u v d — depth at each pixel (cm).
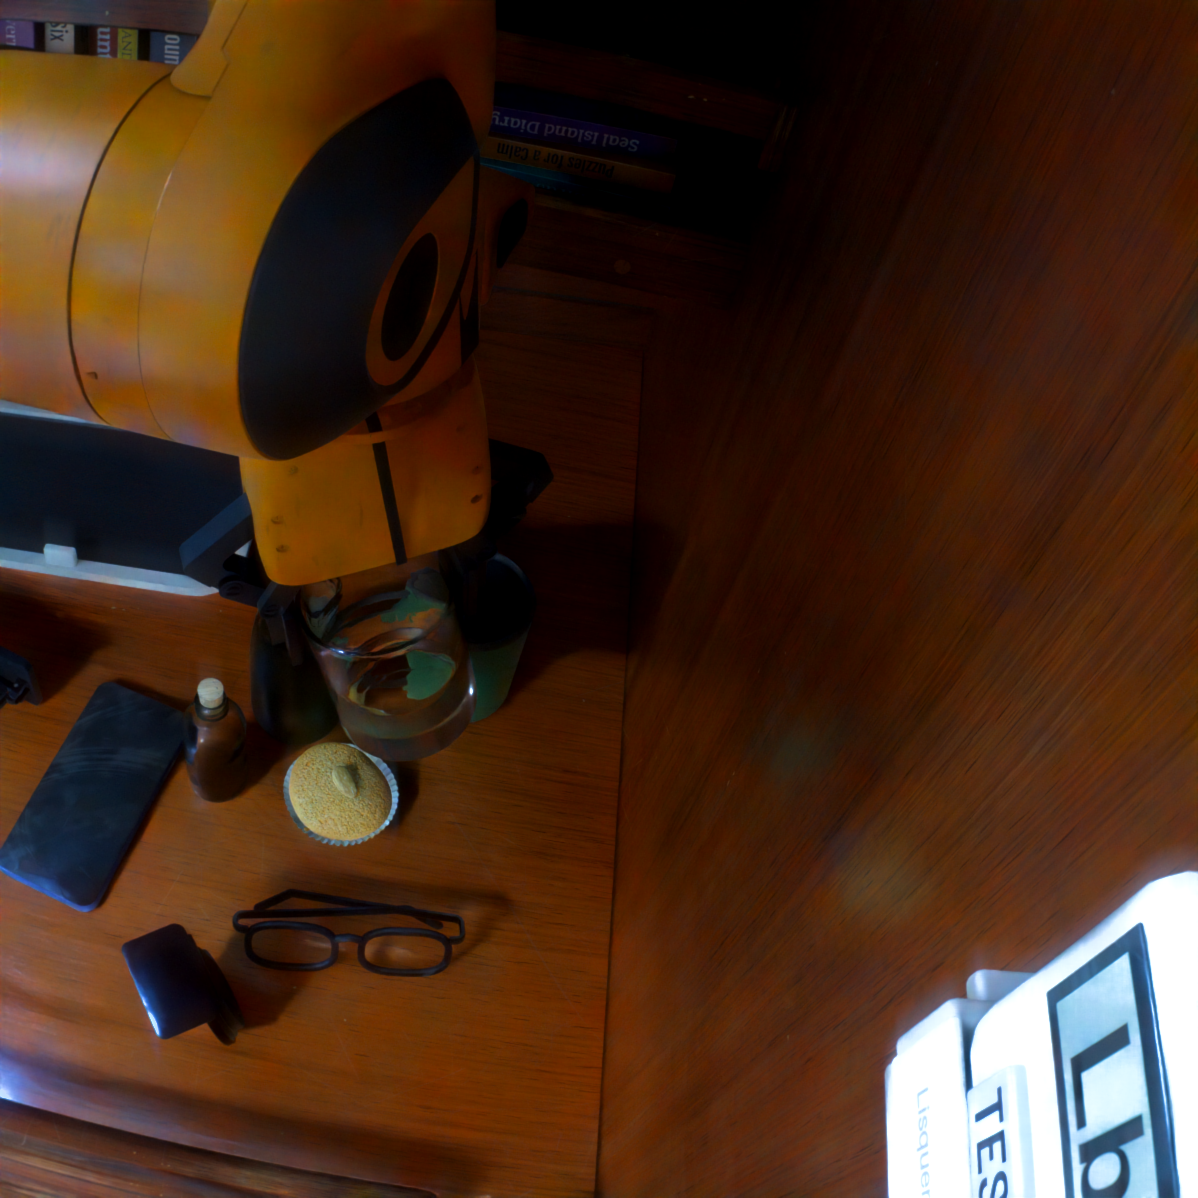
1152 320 23.2
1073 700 24.3
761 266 63.9
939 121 38.4
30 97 23.8
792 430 51.7
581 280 102.6
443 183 26.5
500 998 67.0
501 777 76.5
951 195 36.4
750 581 54.3
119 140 23.3
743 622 54.2
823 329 49.4
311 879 68.8
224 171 23.1
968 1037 18.1
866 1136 29.6
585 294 103.6
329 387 26.0
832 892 36.5
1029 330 29.4
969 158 35.2
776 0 72.9
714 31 87.1
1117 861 21.3
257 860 68.7
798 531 48.0
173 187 23.0
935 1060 18.2
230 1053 60.8
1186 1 22.3
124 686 73.7
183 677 75.3
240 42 24.1
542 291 103.0
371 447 42.7
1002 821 26.5
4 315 24.2
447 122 27.5
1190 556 20.8
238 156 23.2
